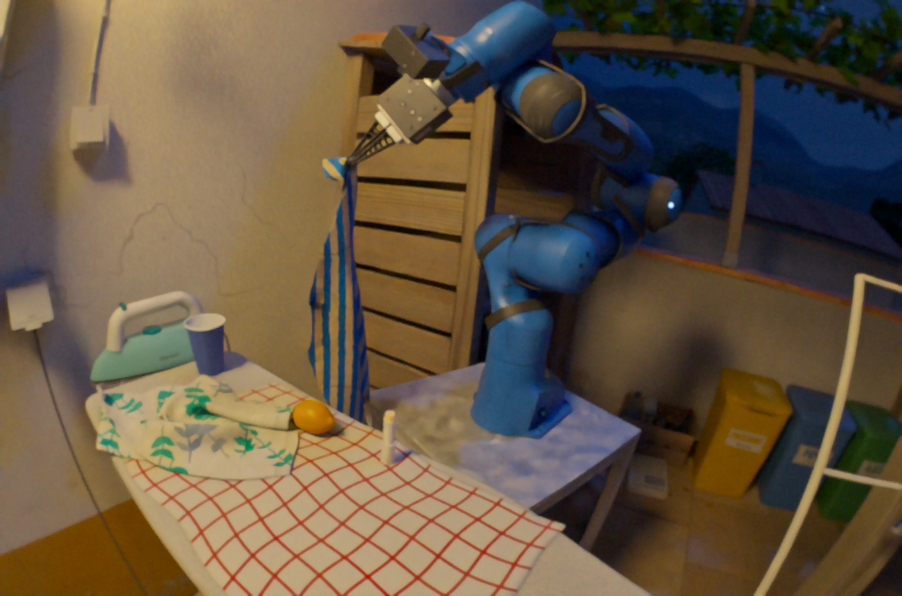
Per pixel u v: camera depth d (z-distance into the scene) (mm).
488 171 881
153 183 687
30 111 420
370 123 1034
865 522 376
